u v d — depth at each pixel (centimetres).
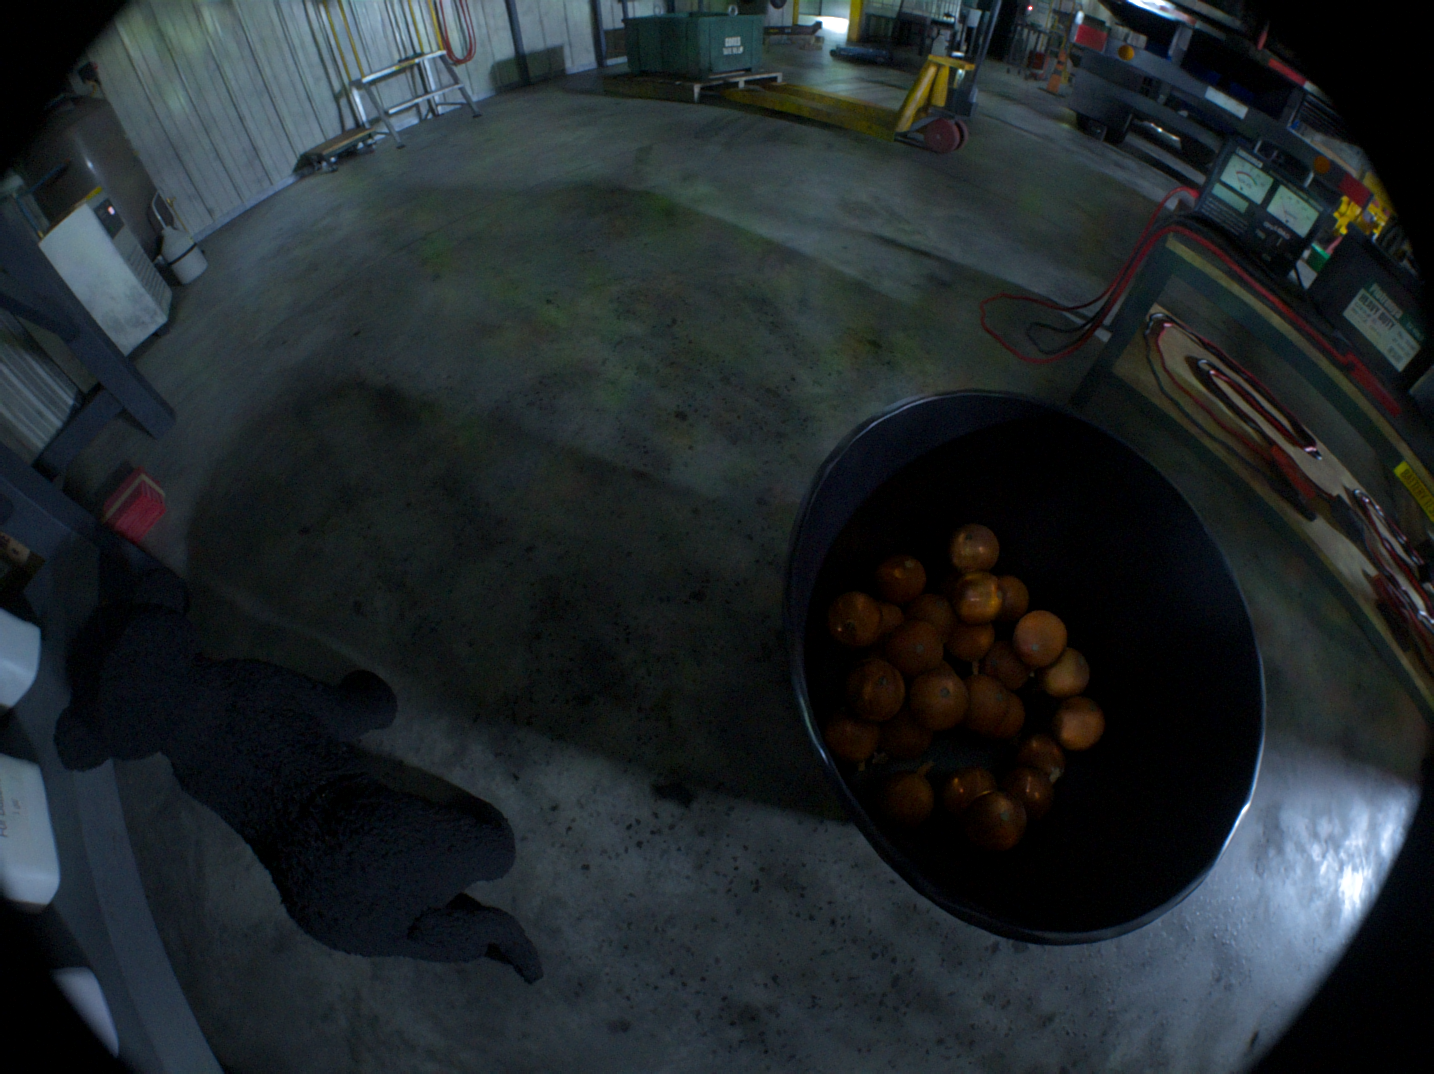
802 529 42.3
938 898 26.8
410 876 35.4
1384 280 33.3
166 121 150.4
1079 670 53.2
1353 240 37.5
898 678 53.3
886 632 62.1
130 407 92.9
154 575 36.3
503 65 293.2
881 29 498.8
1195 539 41.9
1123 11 174.7
